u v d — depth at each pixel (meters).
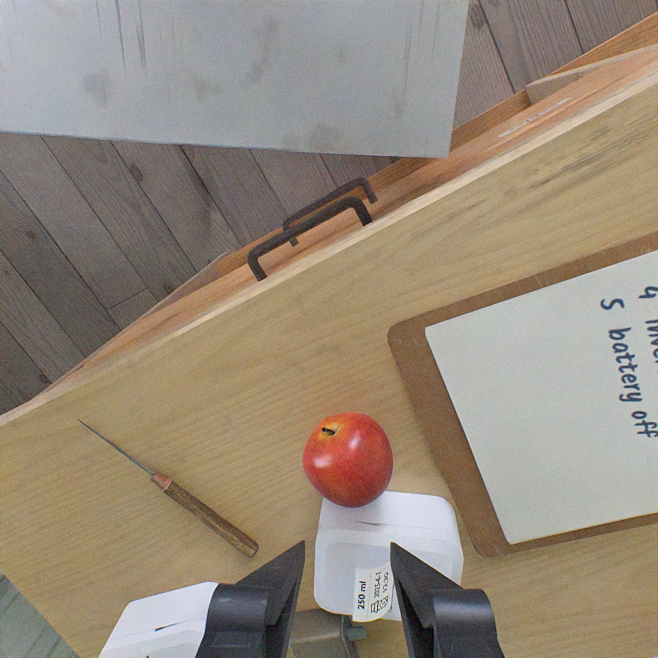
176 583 0.482
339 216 0.664
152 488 0.445
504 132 0.550
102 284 1.347
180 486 0.437
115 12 0.356
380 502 0.408
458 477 0.406
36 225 1.306
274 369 0.392
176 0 0.350
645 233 0.330
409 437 0.401
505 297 0.350
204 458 0.428
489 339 0.361
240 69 0.360
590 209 0.328
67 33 0.364
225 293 0.565
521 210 0.332
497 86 1.090
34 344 1.432
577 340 0.354
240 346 0.388
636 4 1.020
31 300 1.384
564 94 0.566
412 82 0.352
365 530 0.380
